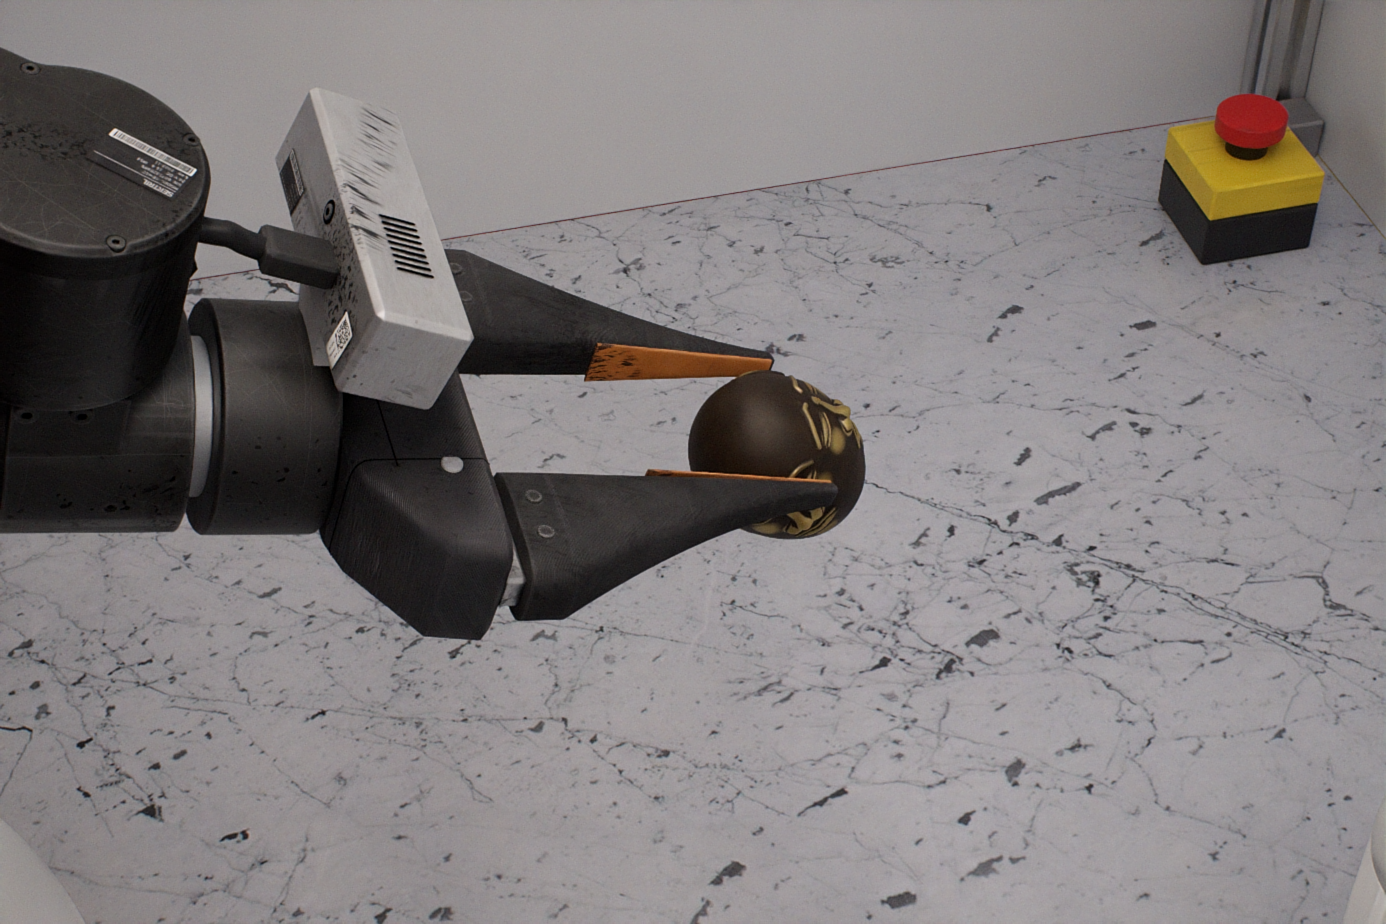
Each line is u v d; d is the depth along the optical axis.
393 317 0.436
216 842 0.871
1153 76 1.224
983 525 0.996
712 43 1.140
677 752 0.898
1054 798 0.870
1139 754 0.886
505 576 0.477
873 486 1.020
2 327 0.418
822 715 0.910
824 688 0.922
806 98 1.179
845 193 1.211
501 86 1.129
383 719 0.919
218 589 0.985
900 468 1.029
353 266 0.449
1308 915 0.821
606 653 0.943
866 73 1.177
